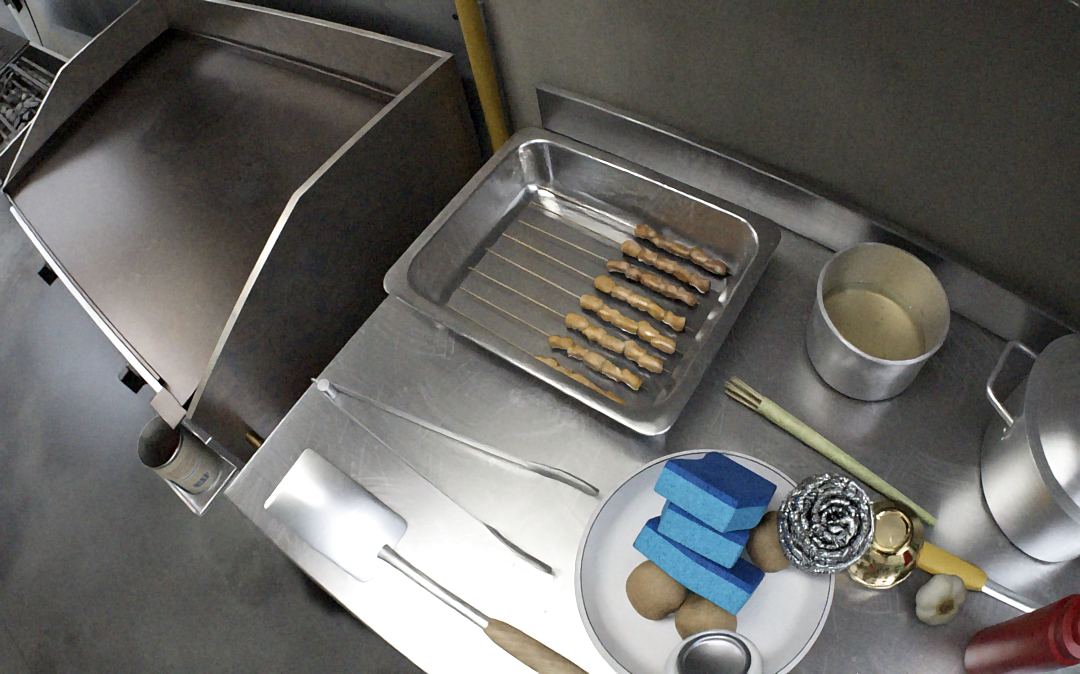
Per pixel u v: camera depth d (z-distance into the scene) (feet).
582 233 2.495
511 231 2.546
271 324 2.572
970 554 1.692
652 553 1.650
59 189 3.466
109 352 6.136
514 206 2.587
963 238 1.963
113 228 3.139
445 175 3.087
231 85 3.625
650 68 2.312
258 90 3.533
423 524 2.009
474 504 2.023
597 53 2.409
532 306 2.359
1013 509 1.601
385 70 3.068
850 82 1.826
